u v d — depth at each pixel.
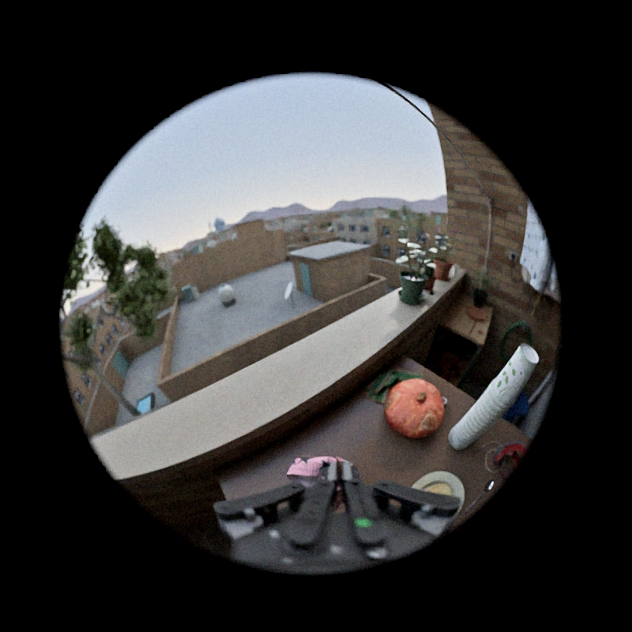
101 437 0.238
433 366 1.227
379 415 0.469
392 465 0.333
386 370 0.608
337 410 0.510
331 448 0.409
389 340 0.563
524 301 0.657
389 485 0.073
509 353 0.866
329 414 0.502
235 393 0.462
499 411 0.192
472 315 0.887
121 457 0.217
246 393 0.460
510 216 0.521
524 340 0.710
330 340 0.608
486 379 1.122
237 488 0.315
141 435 0.309
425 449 0.341
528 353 0.149
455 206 0.883
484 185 0.572
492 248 0.777
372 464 0.350
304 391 0.449
